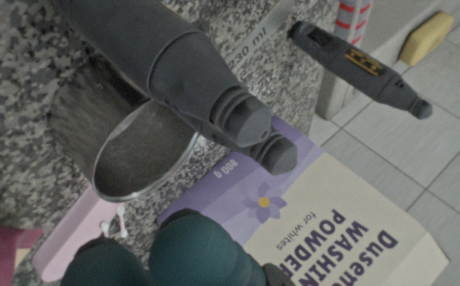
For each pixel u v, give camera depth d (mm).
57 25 230
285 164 176
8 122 244
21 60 227
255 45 277
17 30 216
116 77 247
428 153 679
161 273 65
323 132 703
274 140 178
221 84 141
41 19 221
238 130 136
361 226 414
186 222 69
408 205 628
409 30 725
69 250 334
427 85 761
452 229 606
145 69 147
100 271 71
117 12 154
